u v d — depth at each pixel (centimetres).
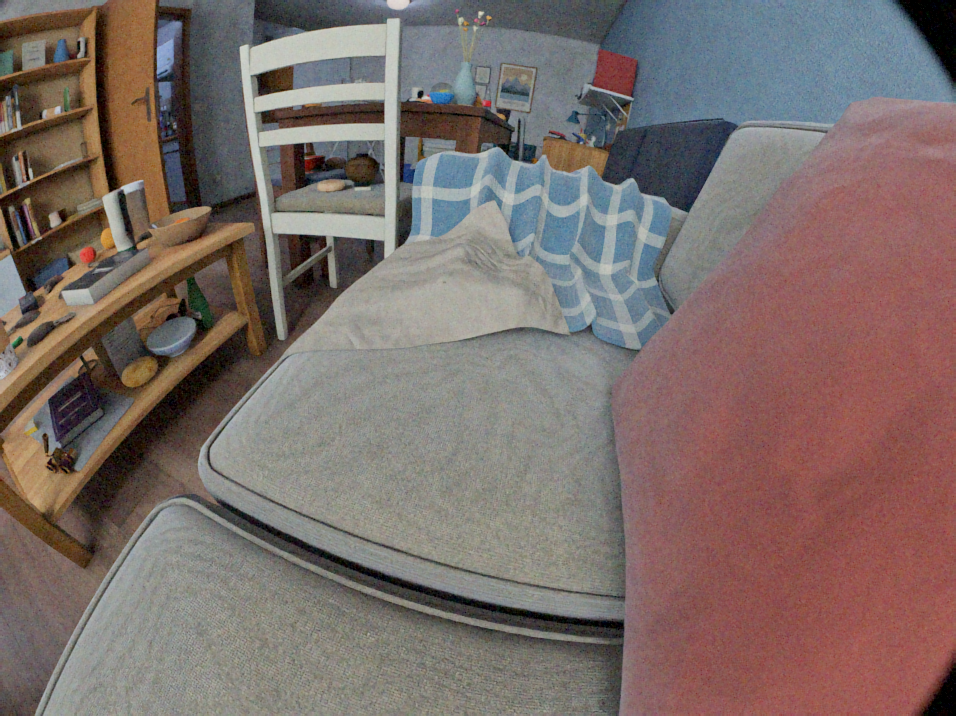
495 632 17.8
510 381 35.3
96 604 12.5
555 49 316.8
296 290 133.1
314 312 120.4
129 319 61.6
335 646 15.0
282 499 23.5
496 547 21.6
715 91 67.0
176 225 57.8
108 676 8.4
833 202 7.7
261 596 16.4
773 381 9.6
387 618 17.3
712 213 38.4
